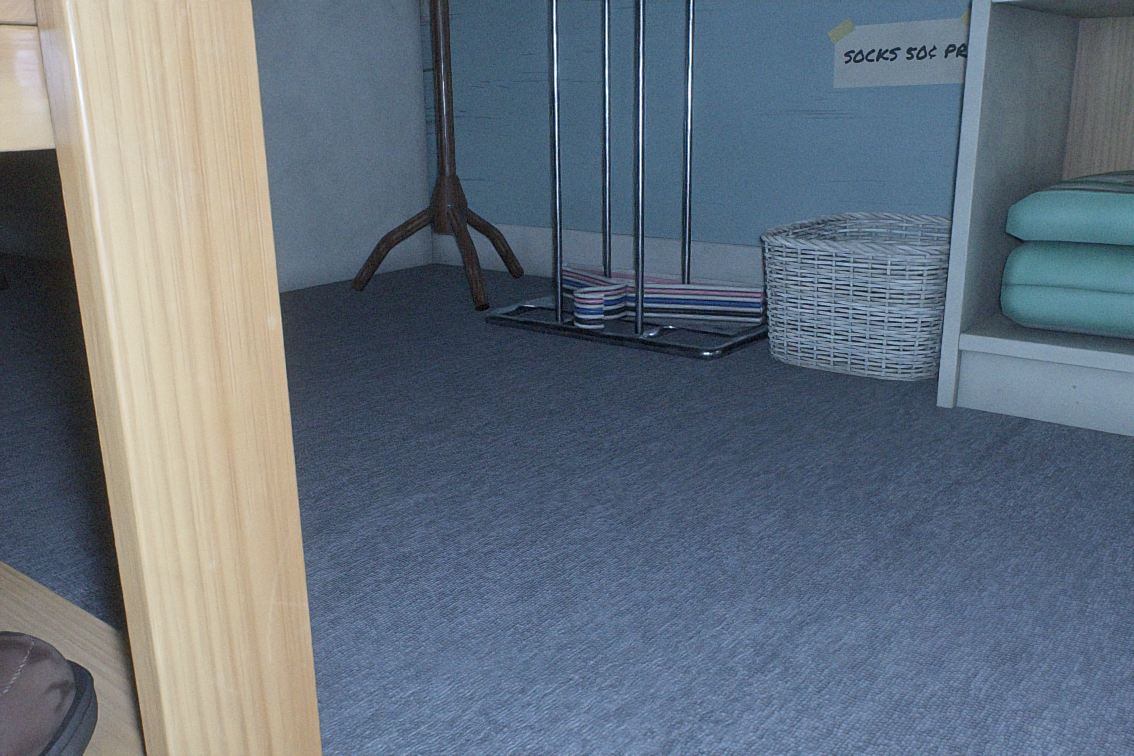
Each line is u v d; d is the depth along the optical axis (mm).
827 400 1203
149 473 321
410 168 2118
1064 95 1334
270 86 1824
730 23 1666
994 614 712
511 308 1670
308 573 790
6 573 555
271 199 1863
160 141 307
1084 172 1374
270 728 377
